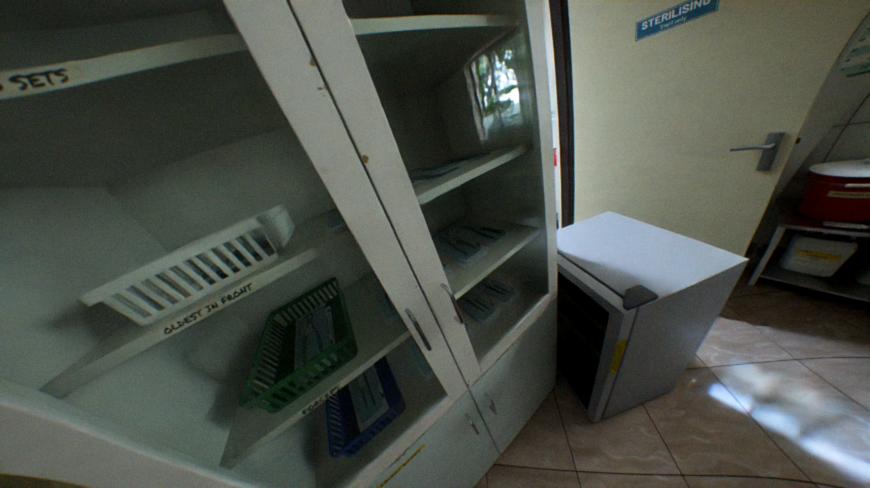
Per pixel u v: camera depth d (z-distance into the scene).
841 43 0.461
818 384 0.669
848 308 0.807
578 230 0.862
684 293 0.498
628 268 0.606
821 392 0.651
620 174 1.107
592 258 0.696
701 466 0.641
